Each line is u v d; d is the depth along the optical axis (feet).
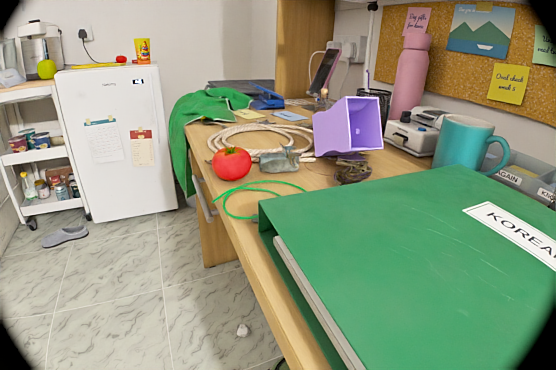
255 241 0.917
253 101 2.860
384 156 1.680
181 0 5.044
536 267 0.608
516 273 0.596
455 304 0.526
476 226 0.780
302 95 3.441
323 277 0.599
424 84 2.045
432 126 1.739
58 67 4.126
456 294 0.550
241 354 2.846
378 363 0.422
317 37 3.192
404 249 0.688
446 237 0.733
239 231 0.963
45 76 3.782
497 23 1.559
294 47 3.133
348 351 0.544
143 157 4.485
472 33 1.739
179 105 2.637
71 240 4.353
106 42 4.822
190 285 3.696
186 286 3.677
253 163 1.520
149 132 4.378
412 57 1.941
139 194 4.746
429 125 1.844
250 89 3.470
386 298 0.547
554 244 0.684
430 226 0.781
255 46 5.770
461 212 0.852
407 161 1.618
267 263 0.826
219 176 1.268
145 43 4.179
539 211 0.858
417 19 2.134
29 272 3.617
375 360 0.427
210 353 2.837
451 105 2.076
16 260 3.793
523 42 1.434
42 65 3.701
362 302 0.539
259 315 3.314
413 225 0.785
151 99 4.187
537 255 0.648
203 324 3.162
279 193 1.219
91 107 3.867
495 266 0.623
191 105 2.528
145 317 3.187
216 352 2.852
